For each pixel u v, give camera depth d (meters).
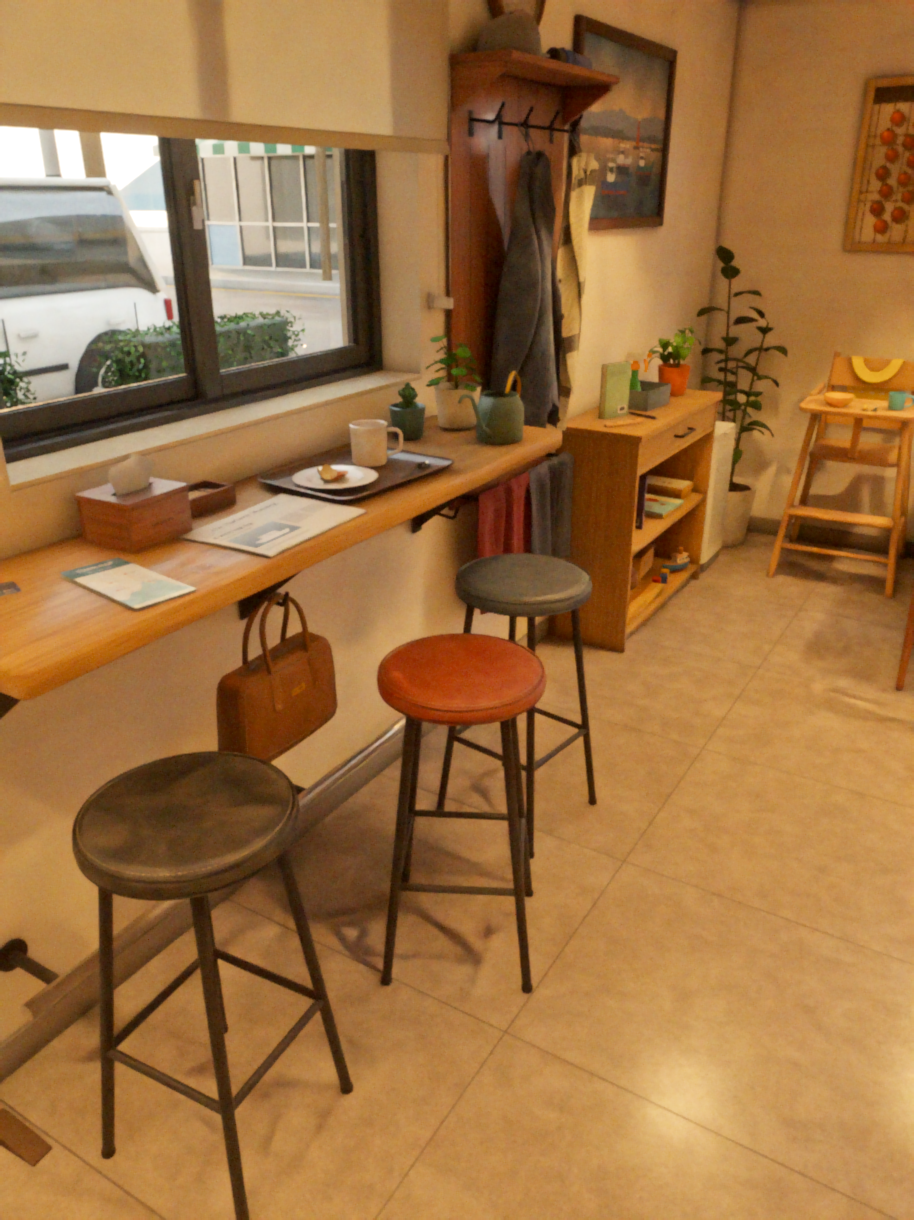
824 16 3.674
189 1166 1.576
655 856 2.313
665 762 2.696
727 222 4.118
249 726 1.554
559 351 2.631
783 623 3.570
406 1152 1.599
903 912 2.132
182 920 2.058
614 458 3.091
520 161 2.571
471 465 2.027
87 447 1.714
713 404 3.636
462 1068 1.752
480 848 2.342
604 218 3.092
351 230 2.281
